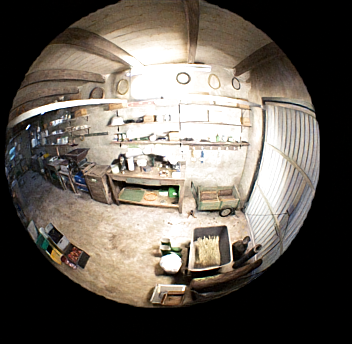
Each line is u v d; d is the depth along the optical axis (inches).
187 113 84.43
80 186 107.73
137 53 52.48
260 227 43.12
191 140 83.36
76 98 86.89
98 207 92.21
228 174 93.15
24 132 124.28
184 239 63.88
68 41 10.56
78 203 92.26
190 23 16.70
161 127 90.81
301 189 15.64
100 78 77.14
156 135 93.35
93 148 107.40
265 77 37.31
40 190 91.96
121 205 97.93
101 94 89.31
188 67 54.38
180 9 11.00
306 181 12.65
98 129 100.10
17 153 94.51
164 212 90.54
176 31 29.11
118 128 96.32
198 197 86.97
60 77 37.37
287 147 33.09
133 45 41.06
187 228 73.01
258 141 63.76
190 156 94.05
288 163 31.77
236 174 91.85
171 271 33.49
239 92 71.06
